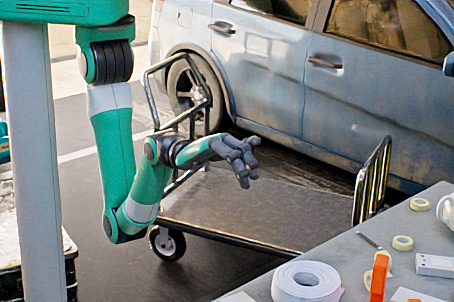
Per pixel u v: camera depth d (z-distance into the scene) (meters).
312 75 4.145
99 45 1.707
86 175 4.474
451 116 3.569
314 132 4.264
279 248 3.161
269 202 3.560
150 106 3.269
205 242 3.758
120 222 1.771
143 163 1.578
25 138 1.825
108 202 1.808
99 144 1.785
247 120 4.701
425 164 3.772
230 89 4.691
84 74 1.734
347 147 4.113
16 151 1.849
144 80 3.270
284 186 3.734
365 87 3.896
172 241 3.527
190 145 1.431
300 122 4.324
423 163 3.779
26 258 1.973
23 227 1.936
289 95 4.344
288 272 1.795
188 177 3.672
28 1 1.638
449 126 3.589
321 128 4.214
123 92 1.776
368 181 3.111
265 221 3.377
